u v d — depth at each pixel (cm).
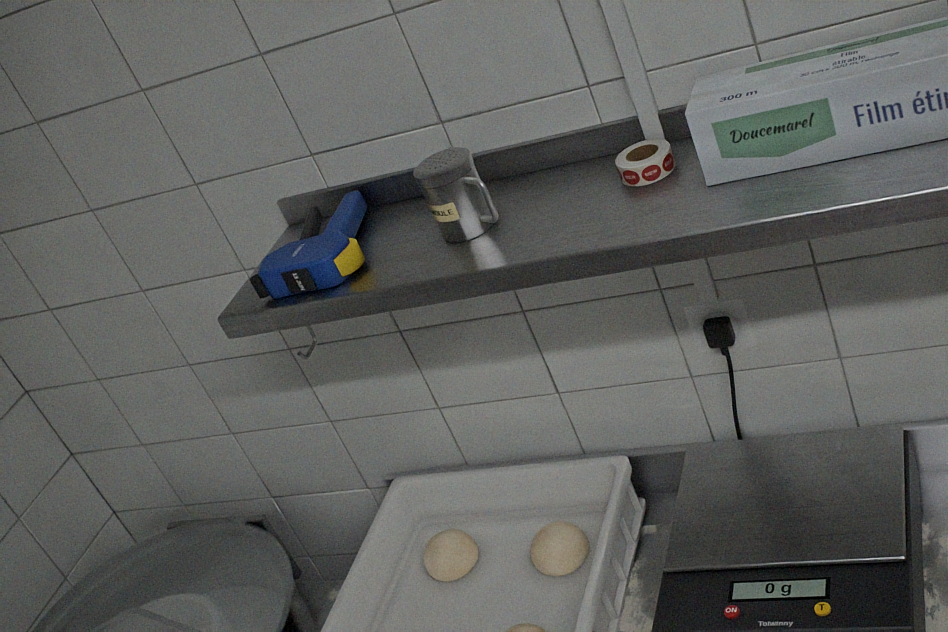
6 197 175.2
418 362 171.4
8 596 193.0
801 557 134.8
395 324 168.2
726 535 142.3
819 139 116.5
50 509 203.8
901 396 150.3
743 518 143.6
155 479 207.6
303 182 157.2
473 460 180.8
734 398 155.7
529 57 136.3
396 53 141.1
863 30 123.2
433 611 165.7
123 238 173.4
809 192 114.3
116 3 148.3
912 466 145.5
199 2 144.6
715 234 115.8
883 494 138.1
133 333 185.6
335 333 172.7
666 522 164.2
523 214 135.1
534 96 139.2
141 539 220.4
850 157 116.8
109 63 154.4
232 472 200.0
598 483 167.6
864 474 142.1
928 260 137.4
